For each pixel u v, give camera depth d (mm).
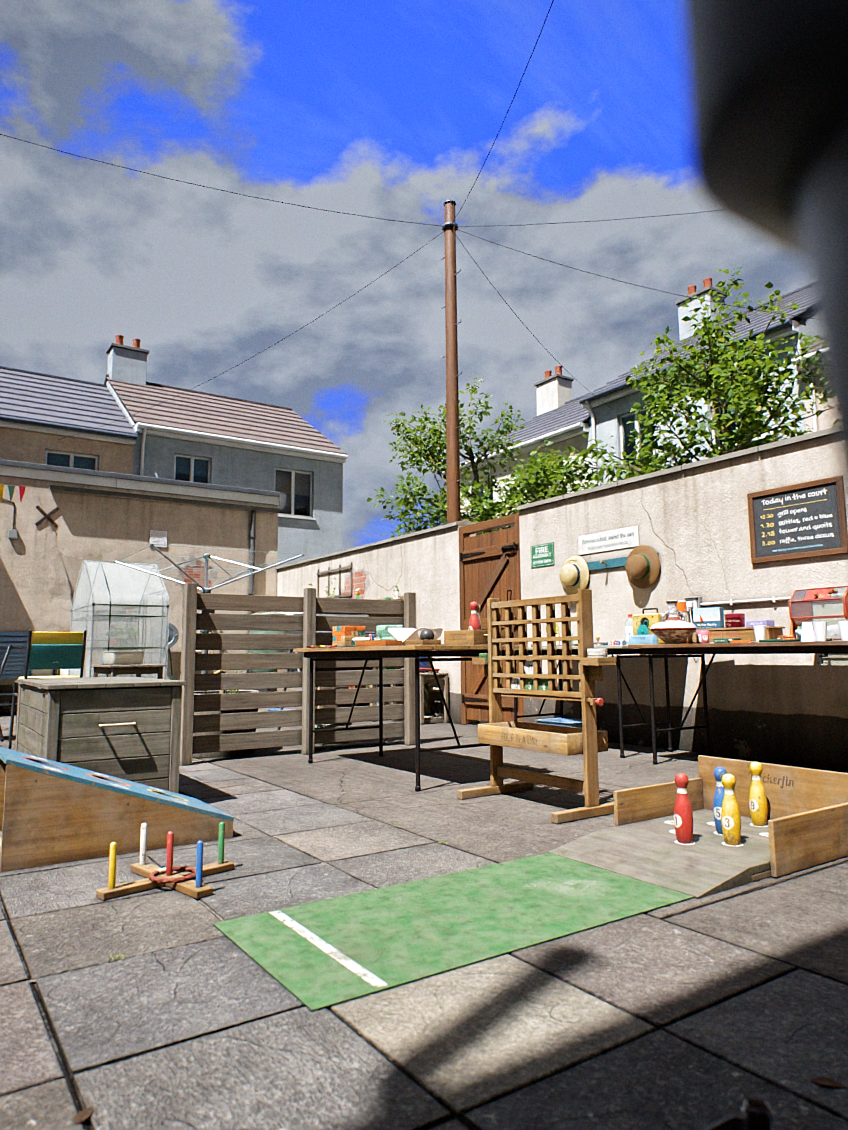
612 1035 1396
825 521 4628
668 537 5606
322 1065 1304
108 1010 1515
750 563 5041
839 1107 1169
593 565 6183
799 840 2436
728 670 5126
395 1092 1222
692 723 5334
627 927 1942
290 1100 1202
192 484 10998
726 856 2430
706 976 1645
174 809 2825
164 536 10730
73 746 3273
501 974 1666
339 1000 1537
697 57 149
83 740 3298
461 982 1627
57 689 3289
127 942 1875
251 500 11507
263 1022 1459
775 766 2920
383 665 5875
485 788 3736
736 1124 866
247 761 5057
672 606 4784
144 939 1894
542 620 3561
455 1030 1421
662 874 2345
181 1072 1287
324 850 2735
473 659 3928
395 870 2473
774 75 133
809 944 1817
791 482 4839
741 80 136
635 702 5288
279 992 1588
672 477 5611
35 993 1610
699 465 5386
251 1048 1363
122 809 2724
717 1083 1238
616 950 1794
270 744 5296
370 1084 1245
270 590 11544
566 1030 1416
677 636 4691
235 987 1614
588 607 3369
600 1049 1348
